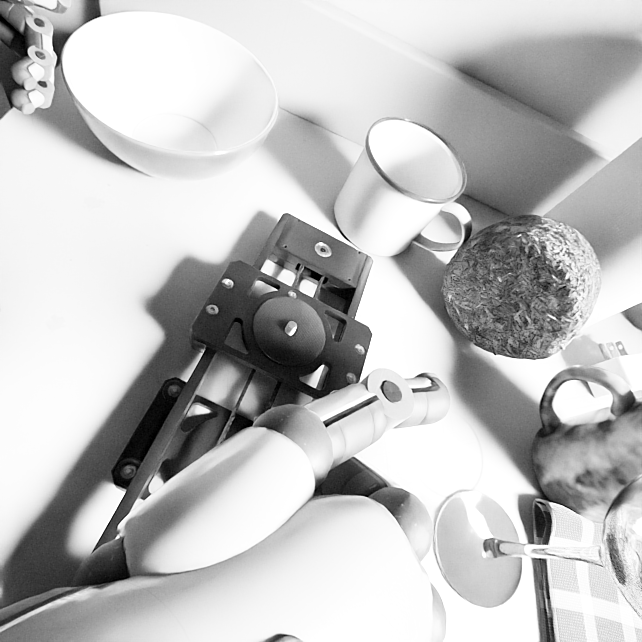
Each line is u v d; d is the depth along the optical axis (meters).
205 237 0.317
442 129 0.387
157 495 0.064
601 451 0.263
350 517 0.068
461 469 0.297
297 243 0.316
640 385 0.342
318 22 0.336
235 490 0.063
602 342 0.408
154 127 0.339
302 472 0.072
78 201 0.296
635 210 0.283
